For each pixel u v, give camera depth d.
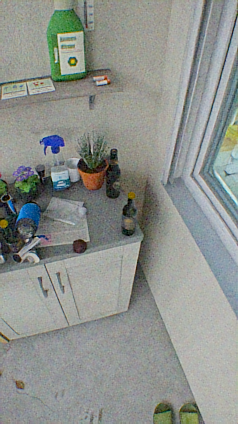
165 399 1.360
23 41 0.763
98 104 1.016
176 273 1.301
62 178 1.094
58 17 0.681
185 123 1.004
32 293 1.126
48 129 1.036
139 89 1.014
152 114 1.122
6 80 0.840
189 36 0.772
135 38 0.855
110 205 1.100
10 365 1.460
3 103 0.740
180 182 1.263
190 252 1.104
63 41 0.729
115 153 0.957
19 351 1.517
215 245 1.033
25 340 1.563
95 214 1.068
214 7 0.716
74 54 0.769
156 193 1.344
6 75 0.827
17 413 1.291
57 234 1.001
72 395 1.369
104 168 1.091
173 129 1.042
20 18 0.710
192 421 1.238
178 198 1.195
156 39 0.875
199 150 1.124
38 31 0.754
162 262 1.469
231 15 0.694
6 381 1.399
